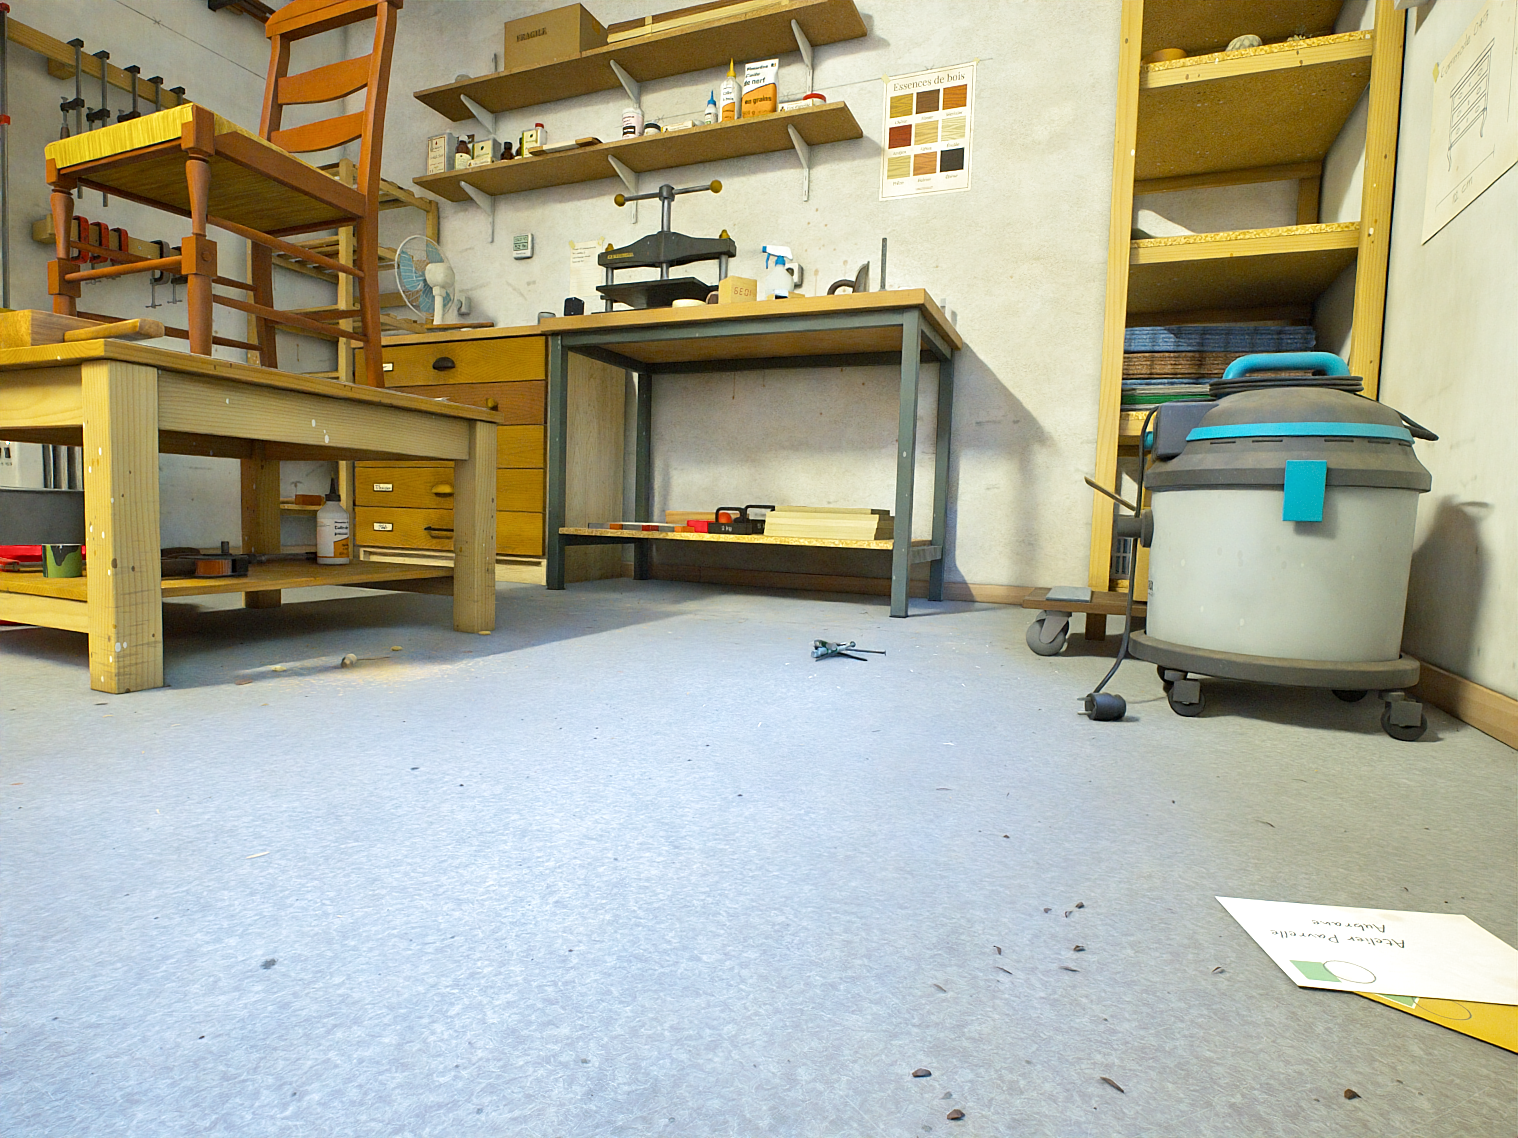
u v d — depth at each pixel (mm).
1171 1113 357
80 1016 397
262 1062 370
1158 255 1774
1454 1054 402
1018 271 2534
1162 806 755
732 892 557
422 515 2896
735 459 2952
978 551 2630
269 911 508
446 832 642
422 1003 420
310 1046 383
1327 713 1167
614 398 3033
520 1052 384
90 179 1509
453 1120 340
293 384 1233
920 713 1092
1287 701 1242
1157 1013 431
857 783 795
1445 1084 379
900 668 1418
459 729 939
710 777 799
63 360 1036
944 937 505
